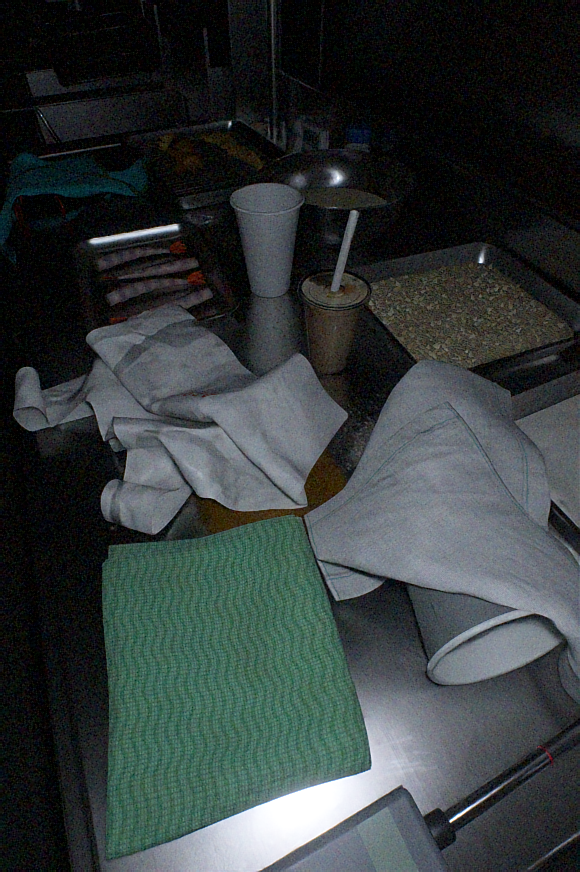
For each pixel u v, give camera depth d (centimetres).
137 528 35.0
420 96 76.4
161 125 128.6
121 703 27.5
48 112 115.9
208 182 76.5
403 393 36.6
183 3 107.0
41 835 83.3
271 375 39.6
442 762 26.3
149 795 24.6
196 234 64.9
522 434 36.1
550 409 42.3
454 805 23.8
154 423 35.1
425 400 35.3
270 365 48.8
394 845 21.7
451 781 25.6
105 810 24.7
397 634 31.0
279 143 94.1
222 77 99.5
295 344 51.1
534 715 27.8
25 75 140.9
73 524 36.4
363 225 58.2
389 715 27.9
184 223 66.0
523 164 63.2
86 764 26.1
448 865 23.2
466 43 64.8
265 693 28.1
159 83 128.3
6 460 141.2
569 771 25.8
